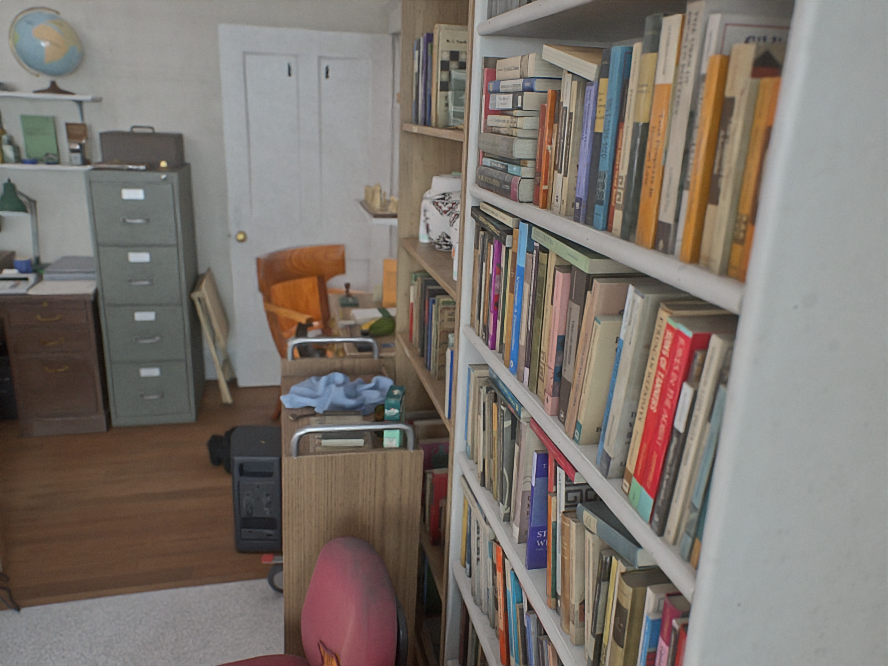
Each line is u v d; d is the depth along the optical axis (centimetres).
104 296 353.8
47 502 303.7
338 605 147.1
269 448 268.2
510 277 121.6
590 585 97.3
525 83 111.4
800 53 52.9
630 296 81.4
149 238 350.4
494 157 126.9
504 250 127.1
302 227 410.5
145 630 232.3
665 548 74.8
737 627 69.1
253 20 391.7
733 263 64.2
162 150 365.1
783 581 68.6
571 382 100.0
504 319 131.0
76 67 379.3
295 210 407.9
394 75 400.2
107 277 351.4
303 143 396.8
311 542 174.7
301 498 170.5
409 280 232.1
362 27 405.4
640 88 77.5
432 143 220.5
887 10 53.2
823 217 57.3
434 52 184.0
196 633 231.6
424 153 220.8
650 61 75.5
